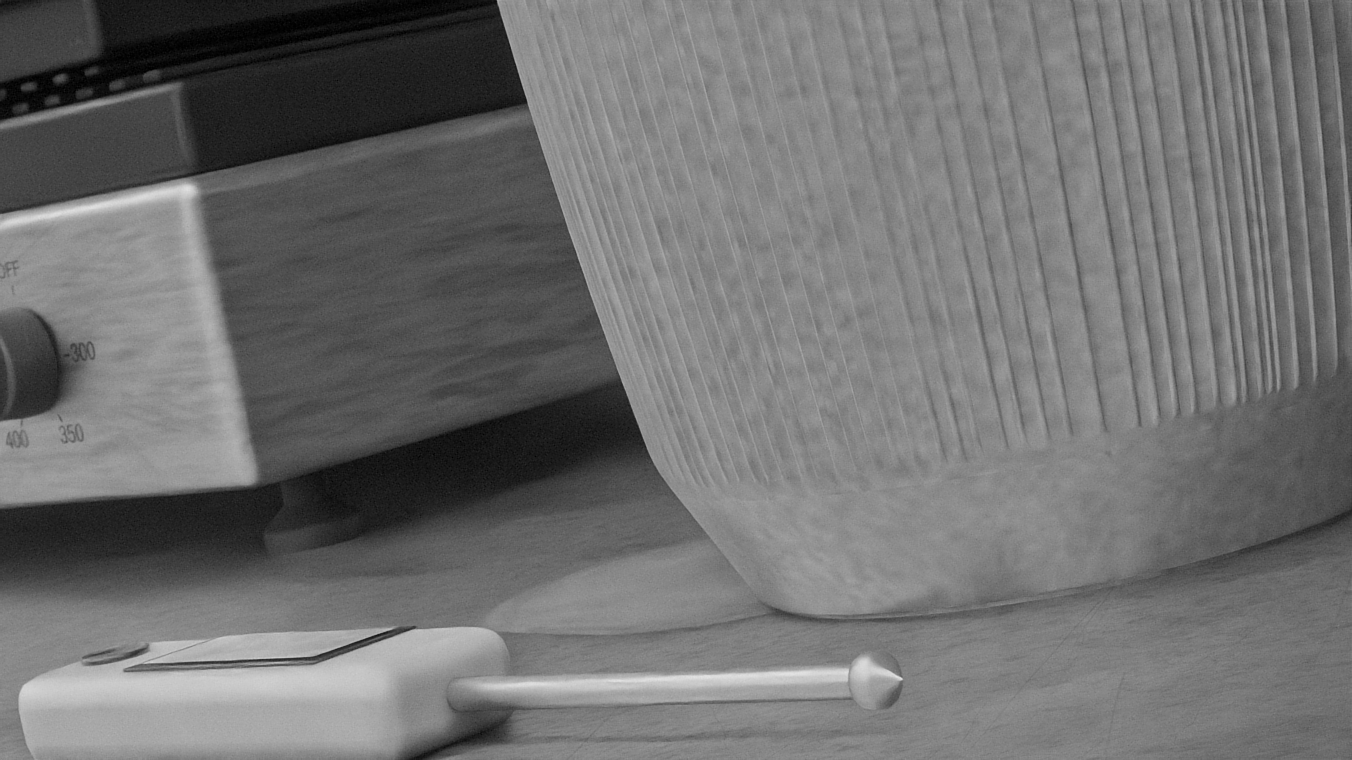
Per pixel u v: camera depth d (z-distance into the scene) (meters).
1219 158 0.649
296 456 0.955
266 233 0.953
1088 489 0.661
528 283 1.013
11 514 1.258
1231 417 0.661
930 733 0.576
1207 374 0.656
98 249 0.970
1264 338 0.660
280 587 0.916
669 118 0.666
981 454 0.658
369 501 1.071
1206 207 0.650
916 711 0.596
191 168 0.955
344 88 0.988
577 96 0.687
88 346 0.983
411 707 0.638
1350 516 0.697
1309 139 0.660
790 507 0.683
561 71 0.689
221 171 0.951
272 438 0.950
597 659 0.711
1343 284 0.670
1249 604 0.629
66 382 0.995
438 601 0.835
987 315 0.650
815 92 0.647
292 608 0.873
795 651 0.675
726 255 0.668
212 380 0.945
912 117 0.643
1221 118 0.649
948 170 0.644
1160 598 0.652
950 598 0.679
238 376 0.944
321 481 0.990
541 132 0.714
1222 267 0.653
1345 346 0.672
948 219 0.647
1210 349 0.655
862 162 0.648
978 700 0.594
